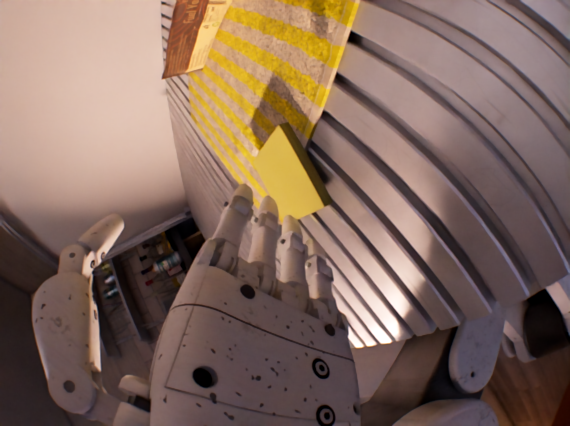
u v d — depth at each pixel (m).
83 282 0.059
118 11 0.285
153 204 0.840
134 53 0.396
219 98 0.277
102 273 1.387
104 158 0.552
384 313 0.191
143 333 1.141
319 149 0.190
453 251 0.116
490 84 0.062
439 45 0.072
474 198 0.101
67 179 0.495
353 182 0.175
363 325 0.232
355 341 0.259
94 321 0.055
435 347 0.193
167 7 0.311
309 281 0.131
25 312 0.896
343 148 0.158
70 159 0.465
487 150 0.077
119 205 0.720
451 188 0.102
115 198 0.686
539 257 0.063
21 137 0.301
